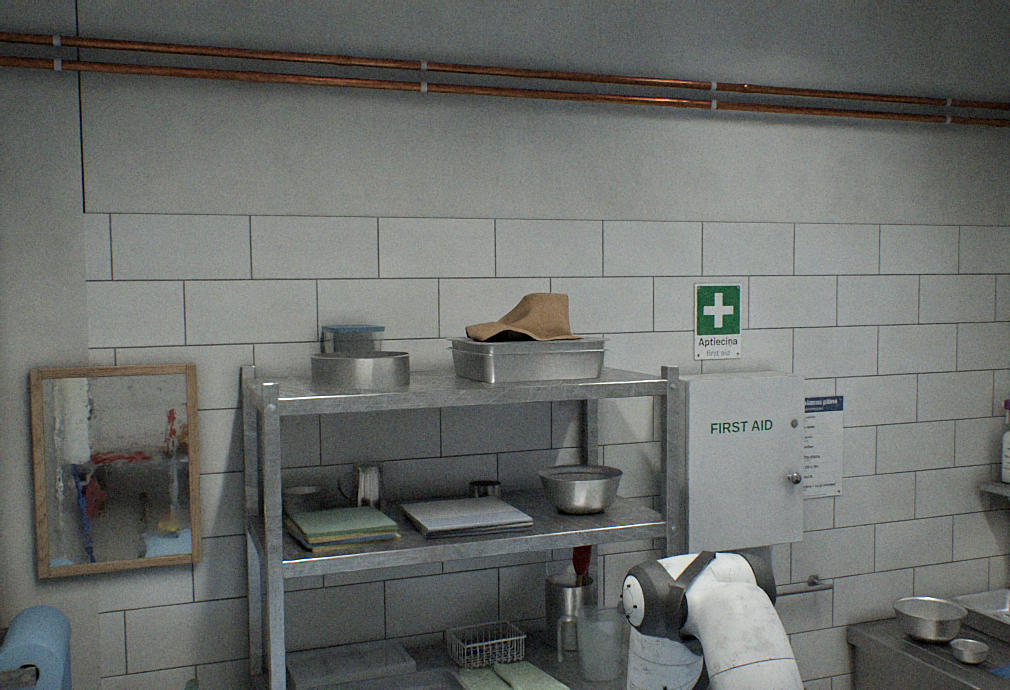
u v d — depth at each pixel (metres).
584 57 2.559
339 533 2.006
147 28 2.192
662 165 2.657
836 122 2.843
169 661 2.286
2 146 2.103
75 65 2.106
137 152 2.200
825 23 2.810
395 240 2.411
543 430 2.579
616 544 2.674
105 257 2.187
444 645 2.501
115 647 2.244
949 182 2.999
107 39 2.128
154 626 2.270
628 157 2.620
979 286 3.060
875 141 2.895
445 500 2.444
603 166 2.597
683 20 2.652
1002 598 3.094
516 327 2.249
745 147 2.743
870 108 2.882
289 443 2.352
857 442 2.934
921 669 2.676
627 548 2.686
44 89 2.124
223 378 2.290
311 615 2.396
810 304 2.846
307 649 2.399
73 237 2.162
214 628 2.317
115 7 2.167
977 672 2.618
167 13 2.204
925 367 3.006
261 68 2.281
